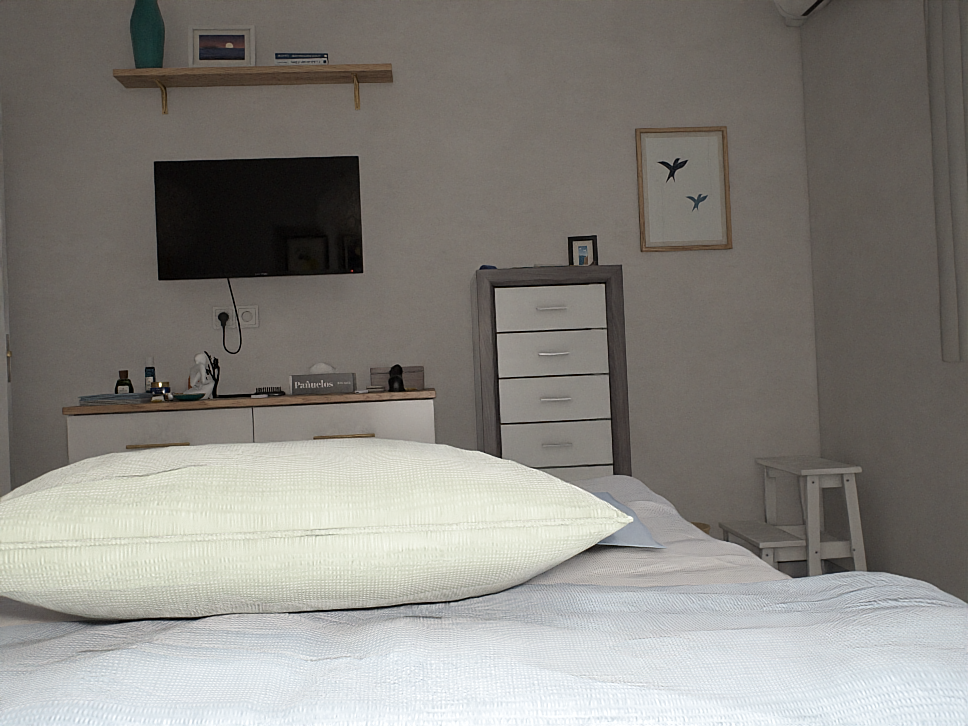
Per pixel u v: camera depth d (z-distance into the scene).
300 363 3.483
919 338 2.859
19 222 3.422
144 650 0.573
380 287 3.508
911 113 2.849
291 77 3.408
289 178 3.294
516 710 0.526
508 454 3.111
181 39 3.472
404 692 0.540
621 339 3.132
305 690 0.543
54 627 0.733
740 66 3.616
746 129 3.614
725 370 3.593
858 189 3.212
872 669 0.552
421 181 3.525
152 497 0.580
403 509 0.597
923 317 2.831
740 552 1.112
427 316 3.518
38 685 0.546
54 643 0.616
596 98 3.576
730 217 3.585
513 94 3.554
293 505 0.590
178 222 3.265
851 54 3.221
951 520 2.726
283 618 0.627
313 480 0.606
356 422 3.064
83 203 3.438
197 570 0.575
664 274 3.583
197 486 0.590
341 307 3.497
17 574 0.552
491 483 0.617
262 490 0.595
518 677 0.549
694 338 3.587
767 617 0.668
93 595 0.574
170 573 0.572
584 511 0.605
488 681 0.547
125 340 3.441
